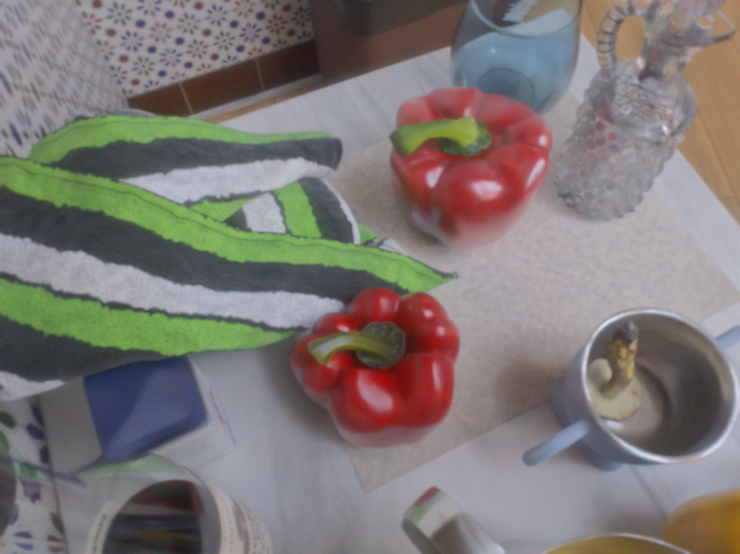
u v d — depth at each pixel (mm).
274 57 1580
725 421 295
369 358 307
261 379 382
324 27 1308
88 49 1193
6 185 321
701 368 322
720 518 261
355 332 292
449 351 309
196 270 321
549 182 439
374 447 334
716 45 1721
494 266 410
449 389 295
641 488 347
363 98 483
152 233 314
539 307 396
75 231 307
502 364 379
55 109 729
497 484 350
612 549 225
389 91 485
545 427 364
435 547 289
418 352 296
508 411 366
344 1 1050
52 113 707
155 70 1472
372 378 295
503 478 352
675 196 434
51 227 312
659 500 344
